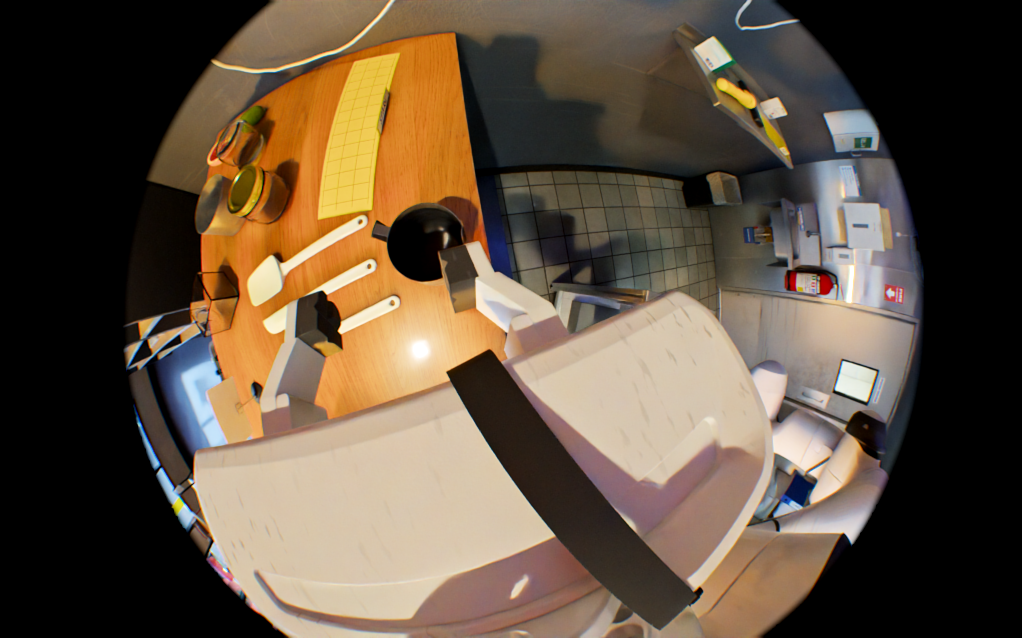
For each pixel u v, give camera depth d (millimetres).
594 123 718
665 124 682
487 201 1162
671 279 1571
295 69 137
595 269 1382
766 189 1007
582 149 962
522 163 1060
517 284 71
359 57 199
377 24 148
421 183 291
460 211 312
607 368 52
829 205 525
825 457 118
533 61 375
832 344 691
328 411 293
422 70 247
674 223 1518
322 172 240
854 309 481
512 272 1253
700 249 1637
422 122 272
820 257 705
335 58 179
